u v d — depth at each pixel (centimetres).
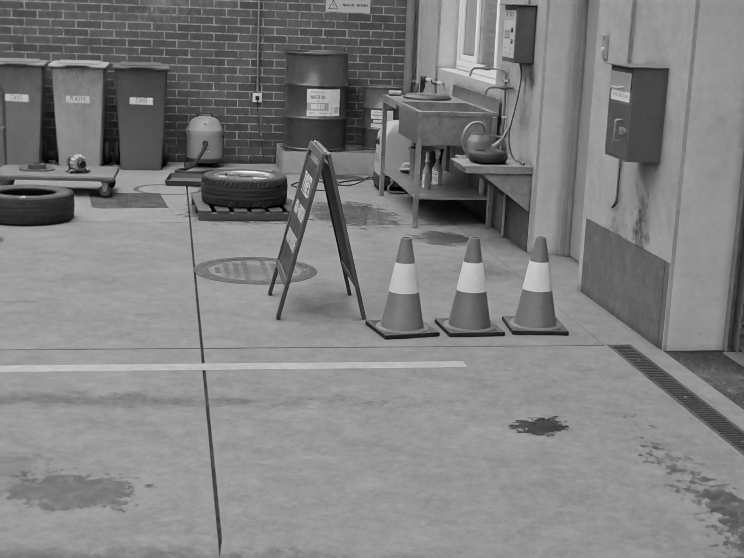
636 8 608.2
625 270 620.9
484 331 588.2
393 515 379.2
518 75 812.7
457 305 591.9
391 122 1020.7
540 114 767.0
